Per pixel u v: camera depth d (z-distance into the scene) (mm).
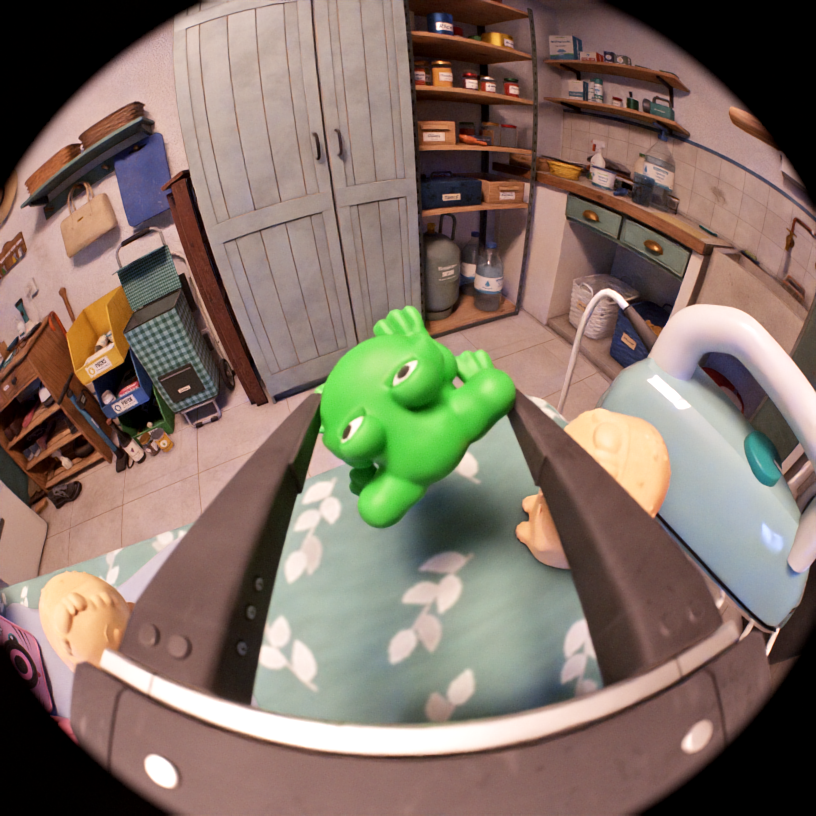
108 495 1197
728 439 135
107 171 693
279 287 1141
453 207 1292
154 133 710
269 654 137
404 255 1275
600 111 1097
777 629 84
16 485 983
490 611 151
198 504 1182
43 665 76
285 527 74
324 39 497
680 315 155
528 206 1397
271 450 85
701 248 731
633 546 51
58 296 915
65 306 977
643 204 1014
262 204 891
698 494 147
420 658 137
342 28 478
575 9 492
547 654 131
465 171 1537
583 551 59
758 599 101
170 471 1295
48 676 71
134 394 1200
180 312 1099
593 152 1354
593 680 115
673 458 162
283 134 739
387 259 1257
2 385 660
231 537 57
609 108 921
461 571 168
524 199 1516
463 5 526
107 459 1307
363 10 425
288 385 1467
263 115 657
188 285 1312
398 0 404
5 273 554
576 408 1410
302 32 445
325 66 590
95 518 1103
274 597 160
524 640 138
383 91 735
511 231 1748
